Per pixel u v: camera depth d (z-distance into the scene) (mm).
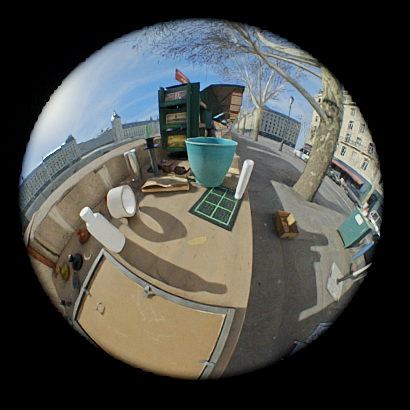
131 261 158
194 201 312
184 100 320
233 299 115
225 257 185
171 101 329
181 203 303
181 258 181
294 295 369
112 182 355
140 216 255
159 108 396
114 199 185
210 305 102
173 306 99
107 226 139
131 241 194
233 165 538
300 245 789
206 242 212
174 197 323
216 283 143
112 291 87
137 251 179
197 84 274
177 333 56
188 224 248
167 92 317
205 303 111
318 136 796
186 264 172
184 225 245
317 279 360
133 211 254
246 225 247
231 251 195
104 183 310
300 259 652
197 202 306
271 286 532
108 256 138
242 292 124
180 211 279
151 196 323
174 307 98
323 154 833
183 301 105
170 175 434
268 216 1190
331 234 735
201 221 256
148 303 94
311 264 546
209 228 241
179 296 117
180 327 67
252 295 509
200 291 131
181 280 146
